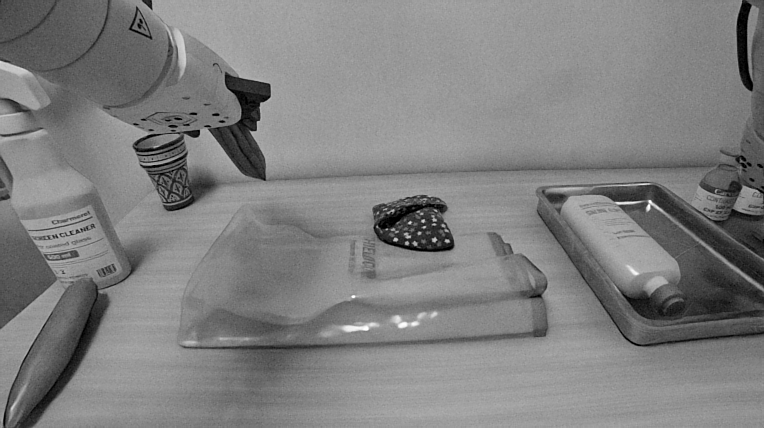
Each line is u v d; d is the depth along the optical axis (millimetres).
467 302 409
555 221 495
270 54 586
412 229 501
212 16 553
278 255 495
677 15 556
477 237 512
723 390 297
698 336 338
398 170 696
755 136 350
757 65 294
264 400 314
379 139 665
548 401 302
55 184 377
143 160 552
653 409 288
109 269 439
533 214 557
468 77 611
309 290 435
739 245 415
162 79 246
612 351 340
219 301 422
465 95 627
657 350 337
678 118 645
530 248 486
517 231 520
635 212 543
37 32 164
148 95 246
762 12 286
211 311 409
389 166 692
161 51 233
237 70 597
